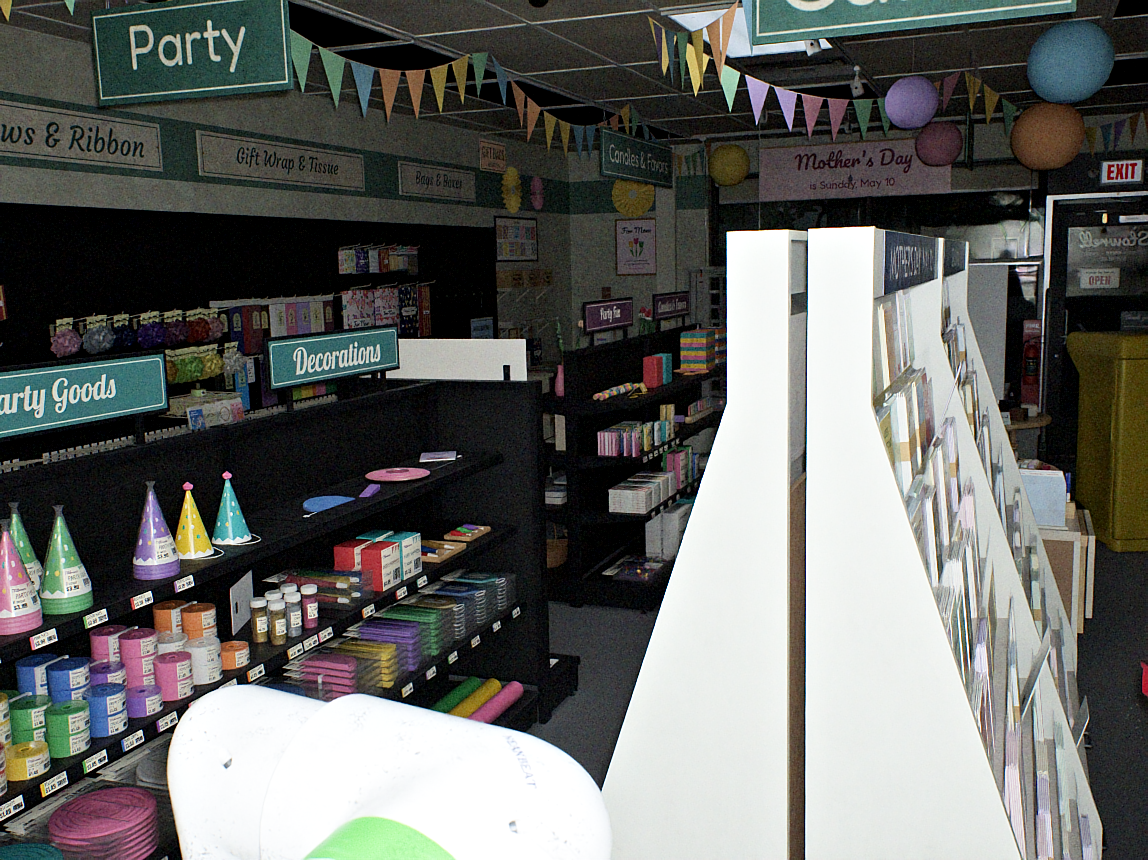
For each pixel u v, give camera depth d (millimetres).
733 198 10513
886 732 1392
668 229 10672
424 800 552
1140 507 6676
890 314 2011
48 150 5166
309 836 598
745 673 1450
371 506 3398
